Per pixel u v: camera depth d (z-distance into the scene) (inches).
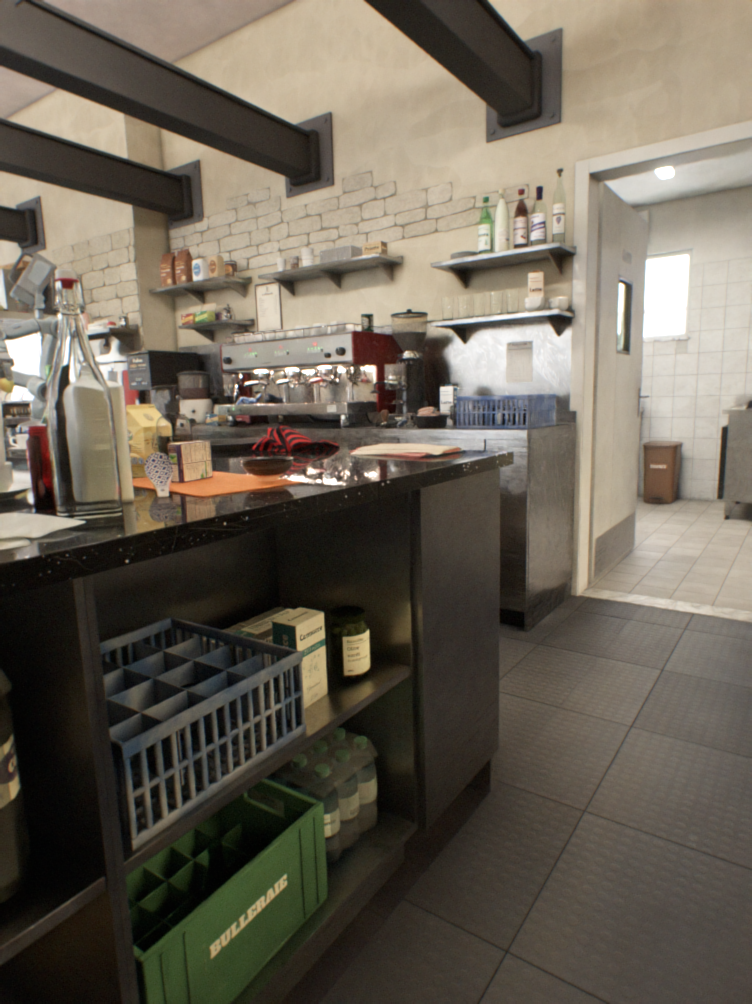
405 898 53.65
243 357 146.48
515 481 108.17
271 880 42.16
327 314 157.67
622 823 62.13
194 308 176.77
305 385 148.52
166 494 39.63
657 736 77.48
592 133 116.27
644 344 241.37
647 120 110.86
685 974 45.94
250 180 165.17
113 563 27.86
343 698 48.10
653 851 58.25
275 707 40.74
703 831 60.68
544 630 112.97
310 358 135.05
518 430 105.58
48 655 30.51
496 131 125.77
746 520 200.45
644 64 109.78
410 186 139.08
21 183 205.92
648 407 244.11
